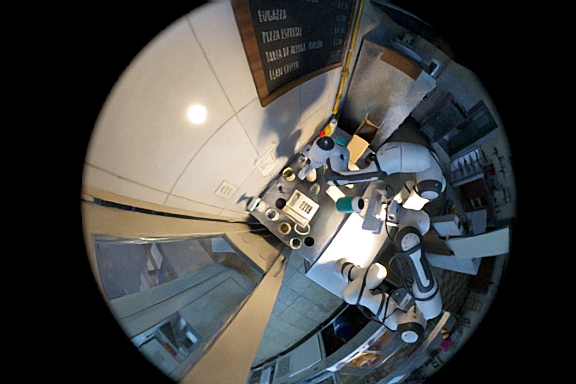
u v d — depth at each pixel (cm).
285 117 51.4
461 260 70.9
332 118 97.6
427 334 32.0
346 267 67.5
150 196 19.3
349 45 30.8
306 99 52.2
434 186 25.7
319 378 51.4
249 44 13.5
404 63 28.0
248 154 49.5
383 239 84.5
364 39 28.7
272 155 66.8
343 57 37.9
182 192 30.2
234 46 12.4
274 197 91.6
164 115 12.9
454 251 71.7
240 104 28.8
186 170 27.6
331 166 47.0
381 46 27.4
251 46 14.3
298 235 86.2
